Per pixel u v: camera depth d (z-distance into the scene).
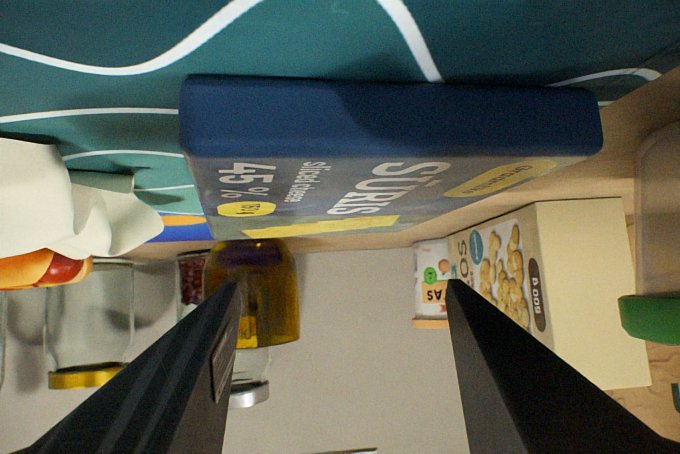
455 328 0.091
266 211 0.163
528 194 0.283
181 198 0.220
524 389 0.066
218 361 0.080
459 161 0.114
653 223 0.425
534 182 0.248
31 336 0.539
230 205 0.148
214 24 0.082
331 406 0.578
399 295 0.613
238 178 0.115
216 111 0.096
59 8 0.075
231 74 0.101
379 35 0.090
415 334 0.608
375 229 0.236
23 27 0.079
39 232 0.138
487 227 0.386
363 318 0.601
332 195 0.144
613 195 0.309
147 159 0.157
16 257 0.292
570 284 0.302
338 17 0.083
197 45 0.089
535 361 0.072
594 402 0.063
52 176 0.132
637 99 0.137
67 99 0.108
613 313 0.301
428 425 0.593
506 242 0.354
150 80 0.101
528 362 0.072
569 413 0.062
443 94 0.108
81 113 0.116
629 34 0.096
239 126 0.097
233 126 0.097
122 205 0.197
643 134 0.173
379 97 0.105
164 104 0.114
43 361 0.537
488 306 0.087
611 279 0.305
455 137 0.107
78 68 0.094
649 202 0.353
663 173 0.248
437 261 0.512
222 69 0.099
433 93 0.108
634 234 0.423
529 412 0.062
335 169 0.113
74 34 0.082
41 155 0.127
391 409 0.589
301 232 0.227
